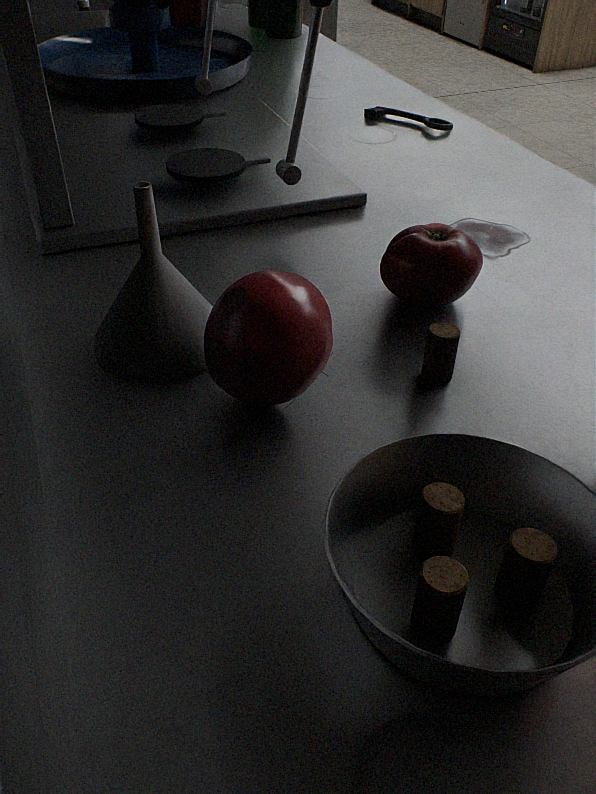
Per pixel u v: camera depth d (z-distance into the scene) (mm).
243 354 458
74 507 439
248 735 330
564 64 4597
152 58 1188
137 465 469
